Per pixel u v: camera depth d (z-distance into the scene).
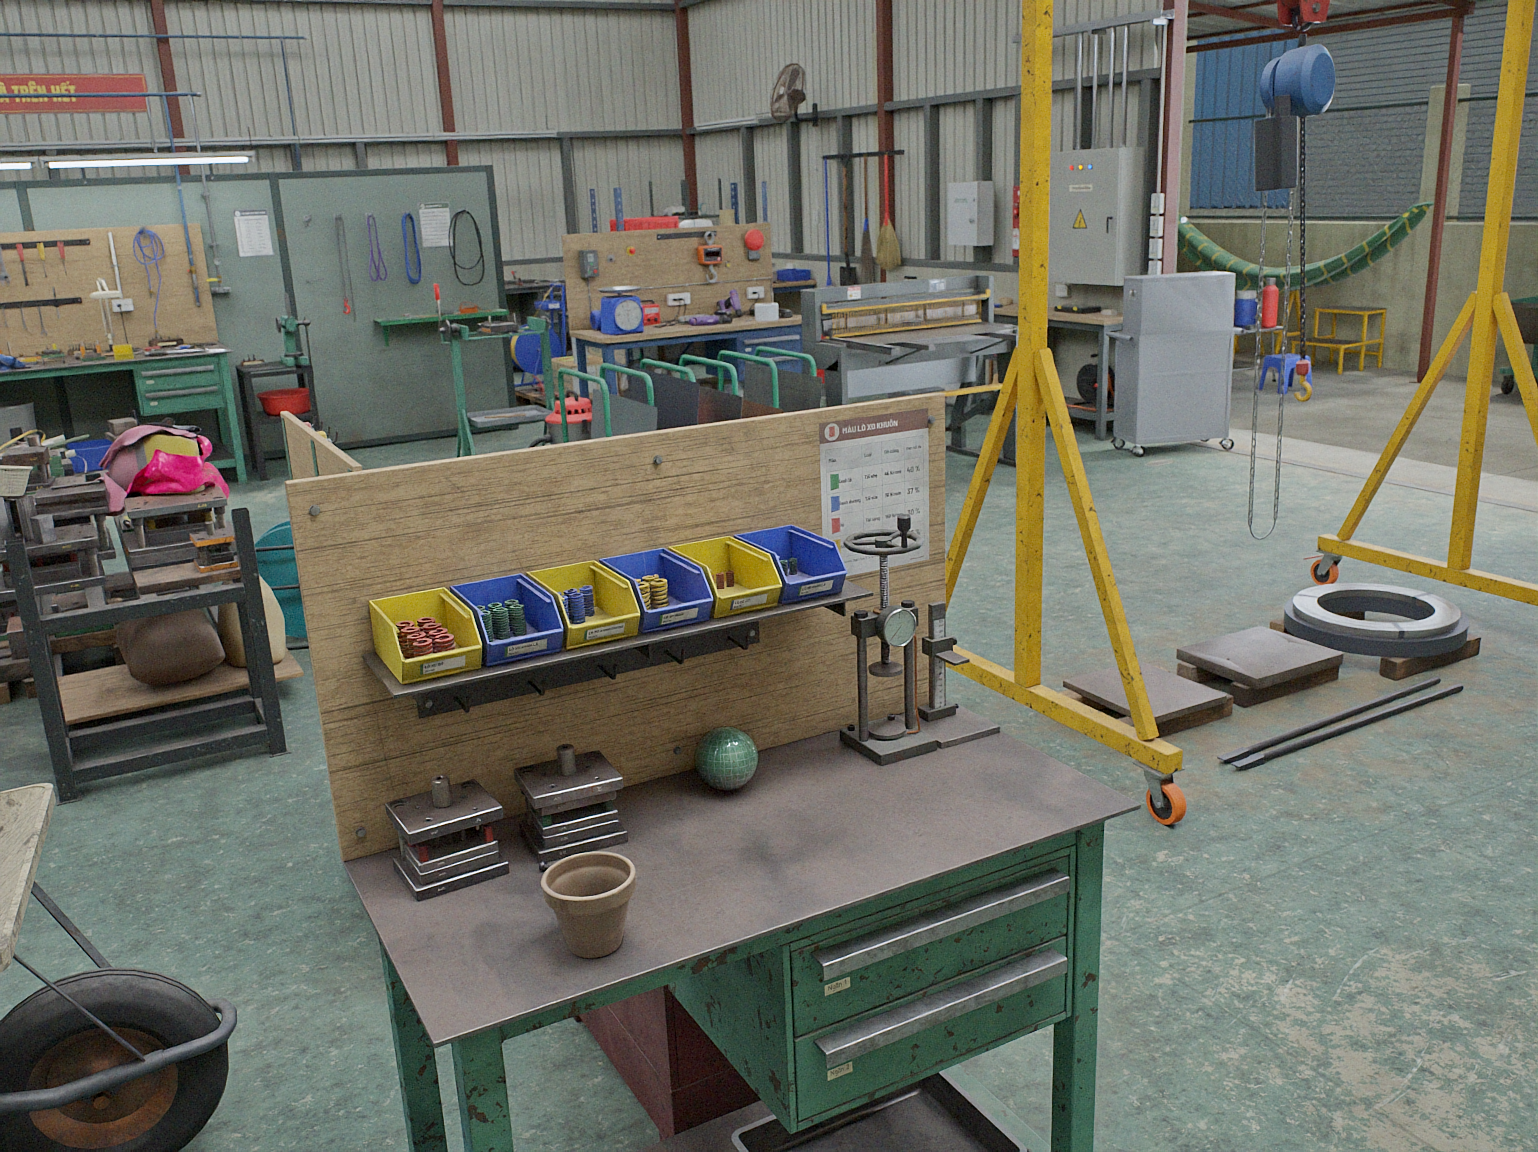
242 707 4.561
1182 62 8.162
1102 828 1.956
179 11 11.768
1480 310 4.754
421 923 1.699
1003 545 6.416
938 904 1.835
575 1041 2.822
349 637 1.794
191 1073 2.451
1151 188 8.508
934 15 10.226
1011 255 9.912
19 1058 2.326
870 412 2.119
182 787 4.140
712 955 1.667
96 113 11.639
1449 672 4.612
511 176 13.523
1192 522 6.679
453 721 1.895
